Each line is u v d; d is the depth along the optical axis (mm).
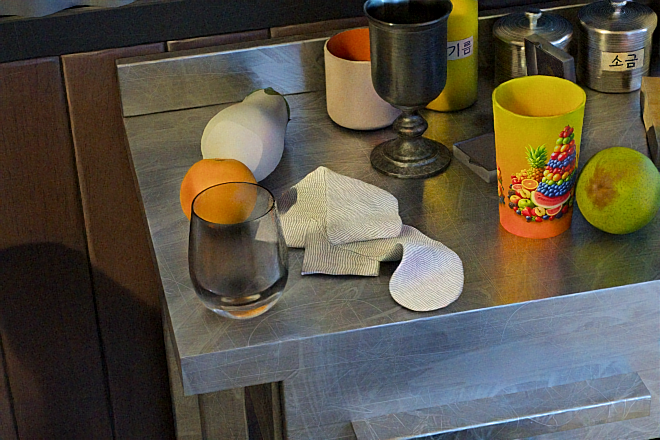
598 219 1430
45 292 1797
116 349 1854
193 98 1694
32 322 1812
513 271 1414
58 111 1690
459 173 1562
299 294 1397
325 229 1462
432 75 1509
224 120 1509
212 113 1689
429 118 1659
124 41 1666
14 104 1676
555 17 1677
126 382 1880
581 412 1415
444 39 1505
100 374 1867
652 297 1401
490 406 1417
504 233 1467
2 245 1756
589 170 1431
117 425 1908
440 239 1463
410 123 1554
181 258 1454
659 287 1397
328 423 1405
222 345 1339
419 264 1396
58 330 1825
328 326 1355
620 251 1433
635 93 1686
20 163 1711
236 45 1686
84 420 1895
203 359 1333
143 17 1658
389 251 1404
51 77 1670
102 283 1806
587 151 1587
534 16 1652
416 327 1363
